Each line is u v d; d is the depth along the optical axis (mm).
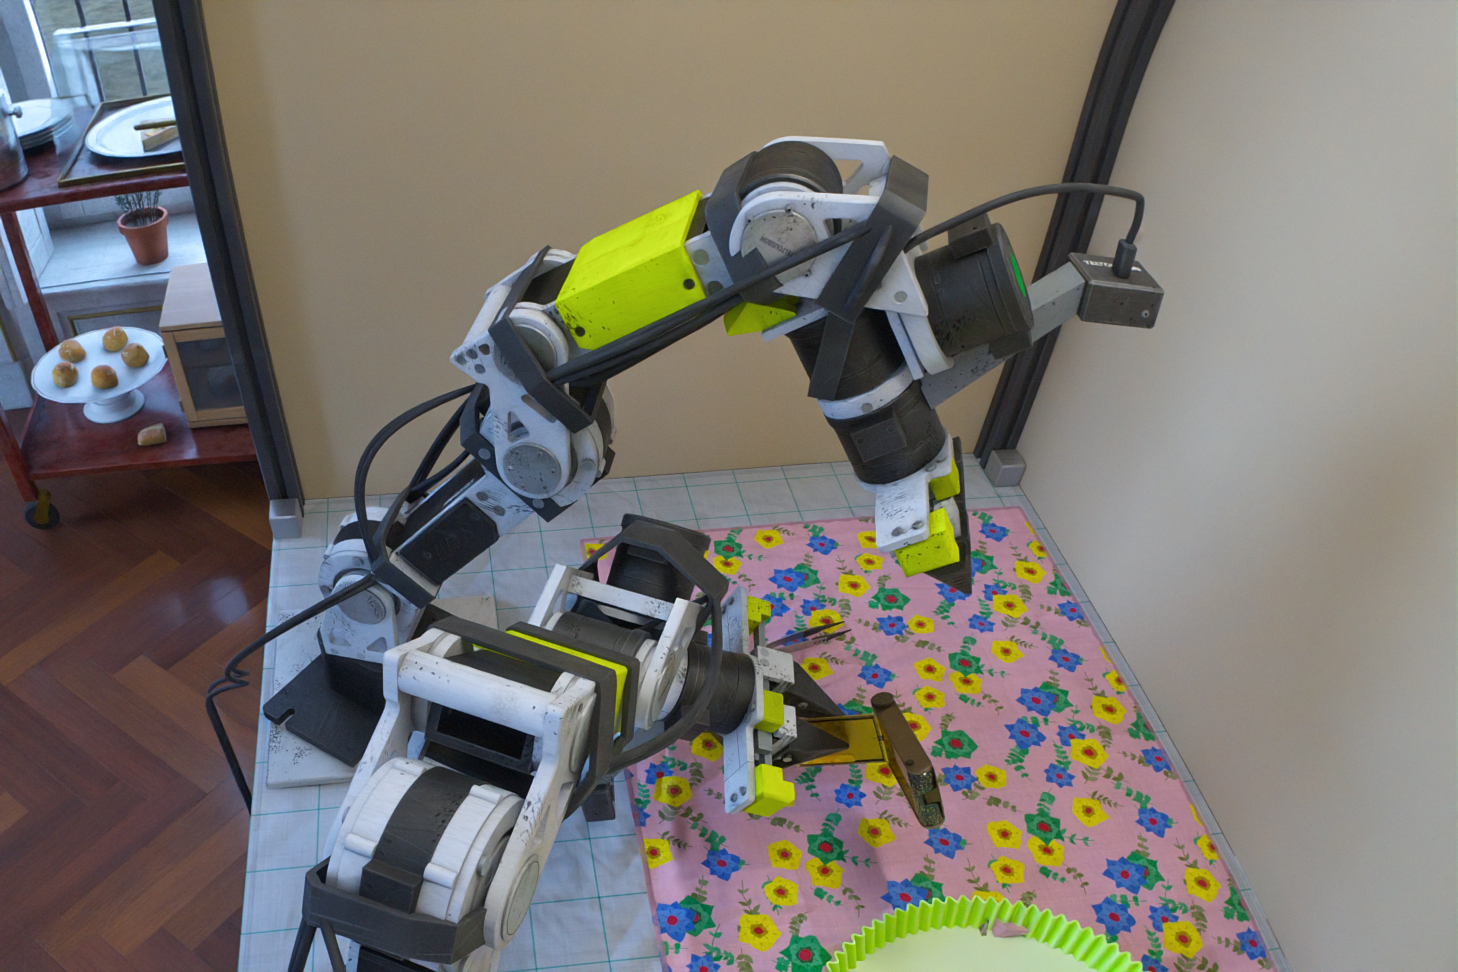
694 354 981
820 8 745
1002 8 749
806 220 481
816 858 795
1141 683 904
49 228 2582
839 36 763
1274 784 744
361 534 720
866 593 976
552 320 563
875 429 563
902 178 487
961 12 751
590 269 554
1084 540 970
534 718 396
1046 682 908
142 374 2198
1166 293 798
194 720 1961
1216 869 789
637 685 518
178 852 1780
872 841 805
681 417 1034
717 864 791
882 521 578
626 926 760
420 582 739
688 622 589
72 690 2007
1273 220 664
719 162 841
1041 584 984
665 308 541
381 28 729
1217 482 774
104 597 2166
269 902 772
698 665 646
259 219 835
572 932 756
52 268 2449
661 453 1066
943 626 949
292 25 717
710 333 966
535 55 759
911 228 463
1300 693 707
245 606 2150
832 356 542
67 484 2400
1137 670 908
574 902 772
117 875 1752
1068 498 990
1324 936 696
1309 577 685
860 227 472
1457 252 551
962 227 500
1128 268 506
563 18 738
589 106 795
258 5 701
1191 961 741
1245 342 714
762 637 711
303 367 945
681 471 1087
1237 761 786
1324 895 695
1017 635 943
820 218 479
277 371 946
